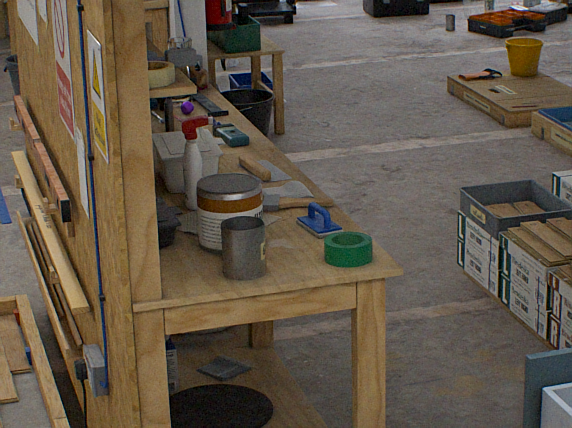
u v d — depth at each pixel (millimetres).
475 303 5178
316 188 3804
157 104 4642
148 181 3008
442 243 5775
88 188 3410
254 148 4176
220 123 4402
